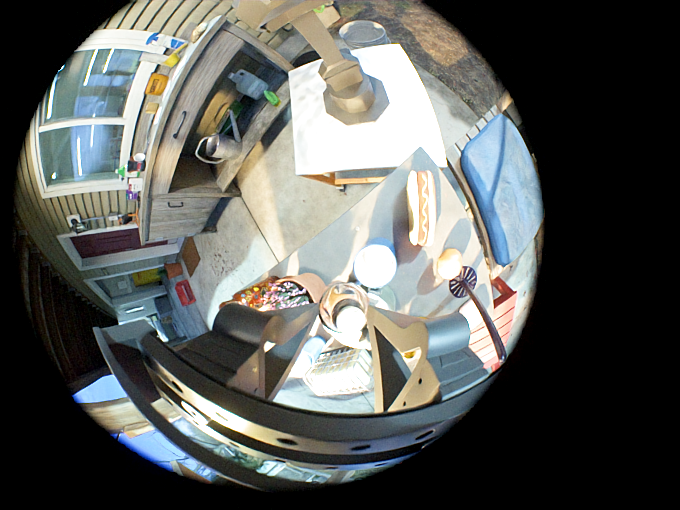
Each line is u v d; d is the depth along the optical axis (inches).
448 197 8.57
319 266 17.35
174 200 41.13
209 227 69.27
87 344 36.28
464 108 12.28
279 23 2.92
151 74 17.70
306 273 17.95
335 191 37.72
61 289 34.13
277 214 49.40
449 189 8.41
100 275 69.26
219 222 69.73
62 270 36.41
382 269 12.90
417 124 10.67
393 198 12.00
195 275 96.59
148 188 31.36
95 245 57.10
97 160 146.85
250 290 17.46
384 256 12.76
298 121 19.57
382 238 12.42
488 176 6.26
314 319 3.84
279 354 2.73
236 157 45.03
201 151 57.29
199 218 55.81
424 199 9.01
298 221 45.15
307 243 18.03
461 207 7.76
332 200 38.48
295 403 54.94
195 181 47.74
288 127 43.41
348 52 11.12
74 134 44.52
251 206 56.00
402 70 9.33
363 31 15.44
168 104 19.13
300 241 45.39
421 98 9.30
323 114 17.25
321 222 40.94
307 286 14.22
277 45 30.79
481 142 5.93
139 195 39.56
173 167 32.11
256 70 37.68
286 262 20.11
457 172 10.22
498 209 5.67
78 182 27.14
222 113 47.62
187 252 99.82
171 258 117.27
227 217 65.49
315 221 41.96
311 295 13.73
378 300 10.56
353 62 8.30
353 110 14.18
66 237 32.09
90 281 66.99
